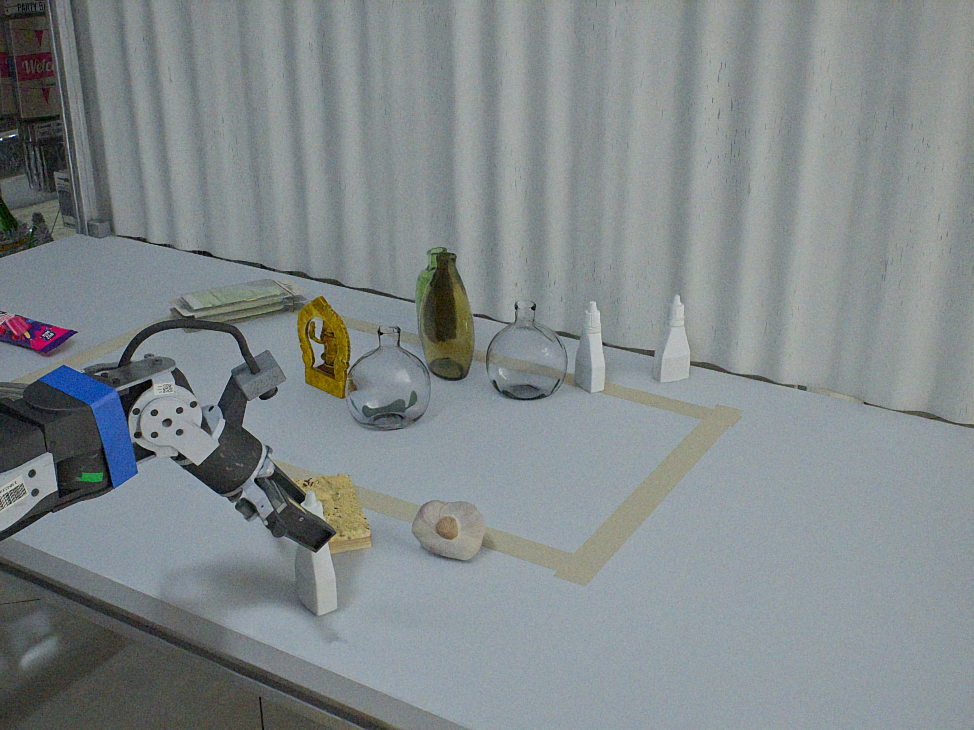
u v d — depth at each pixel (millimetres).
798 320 1502
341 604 1080
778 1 1382
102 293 1830
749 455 1354
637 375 1559
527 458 1343
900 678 990
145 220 2068
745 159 1464
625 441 1383
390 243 1802
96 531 1192
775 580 1121
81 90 2020
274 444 1370
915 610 1079
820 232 1453
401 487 1279
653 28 1477
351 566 1137
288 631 1042
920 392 1457
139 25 1920
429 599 1088
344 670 993
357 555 1155
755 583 1116
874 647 1028
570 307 1678
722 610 1076
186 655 1113
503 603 1083
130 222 2090
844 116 1393
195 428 927
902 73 1335
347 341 1444
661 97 1504
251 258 1972
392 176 1755
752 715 945
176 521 1211
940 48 1304
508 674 990
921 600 1093
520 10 1560
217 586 1105
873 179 1396
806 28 1373
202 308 1698
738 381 1543
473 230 1713
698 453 1356
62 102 2015
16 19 2748
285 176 1873
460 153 1671
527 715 943
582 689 973
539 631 1045
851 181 1416
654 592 1101
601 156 1565
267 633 1039
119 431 873
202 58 1870
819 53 1374
